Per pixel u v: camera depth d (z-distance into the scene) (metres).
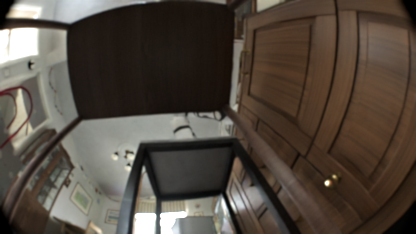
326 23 0.142
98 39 0.270
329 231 0.075
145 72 0.358
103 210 2.310
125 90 0.364
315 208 0.112
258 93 0.431
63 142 1.594
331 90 0.173
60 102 1.531
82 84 0.310
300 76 0.247
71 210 1.256
